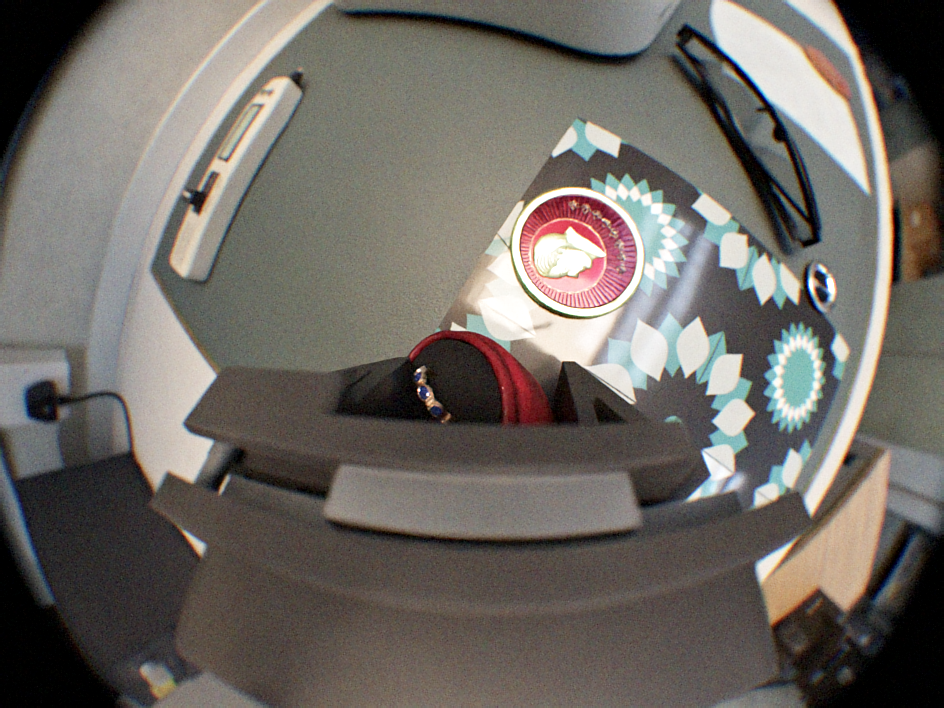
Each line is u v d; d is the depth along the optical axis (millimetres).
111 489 137
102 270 148
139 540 129
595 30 96
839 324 98
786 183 103
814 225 78
